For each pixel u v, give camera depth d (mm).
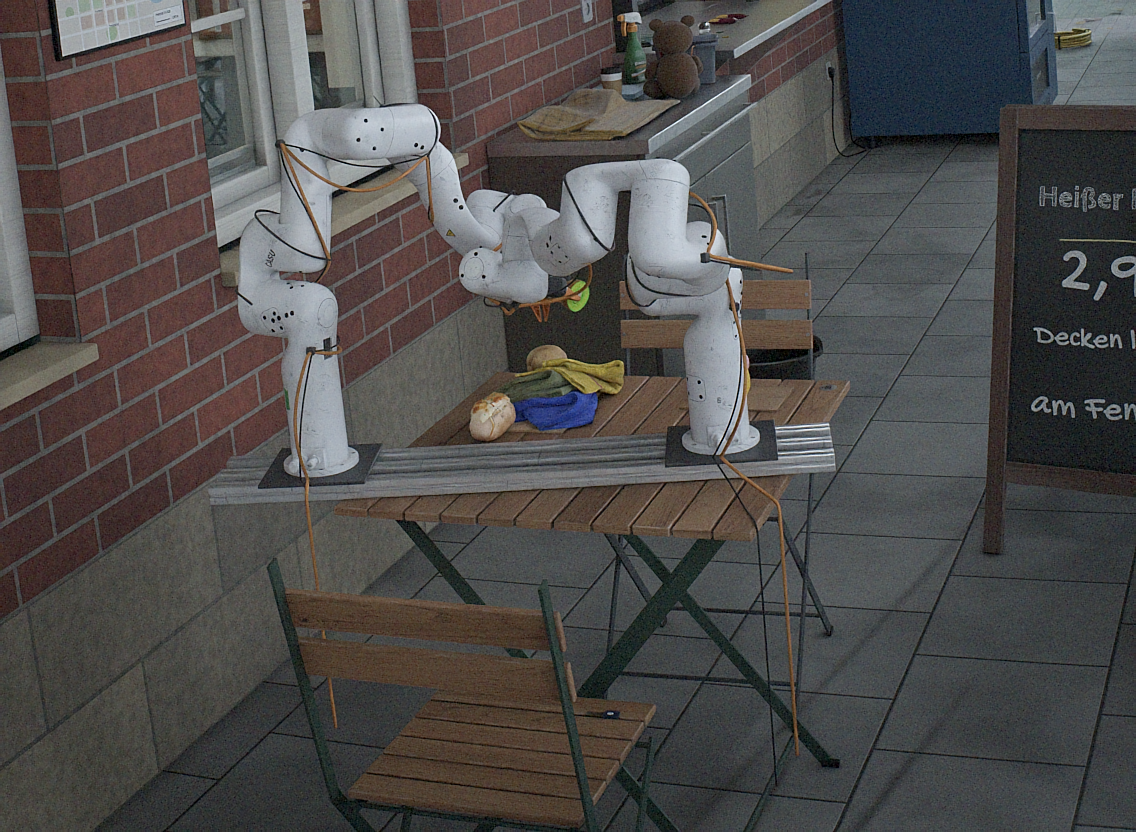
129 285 3644
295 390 3056
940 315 6148
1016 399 4258
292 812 3430
